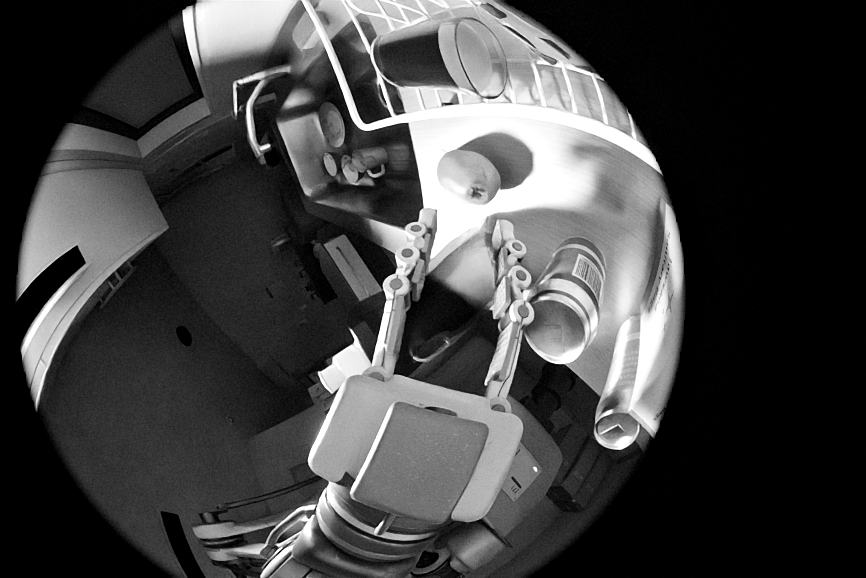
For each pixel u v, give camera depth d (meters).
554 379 0.358
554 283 0.088
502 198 0.177
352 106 0.140
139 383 0.845
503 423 0.054
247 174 2.062
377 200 0.568
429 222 0.133
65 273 0.090
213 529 0.120
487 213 0.209
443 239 0.313
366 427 0.069
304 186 0.850
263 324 3.243
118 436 0.405
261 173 2.142
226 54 0.158
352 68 0.304
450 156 0.153
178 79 0.195
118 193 0.303
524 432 0.279
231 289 2.696
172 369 1.325
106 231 0.250
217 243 2.298
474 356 1.381
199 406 1.400
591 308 0.064
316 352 4.162
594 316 0.063
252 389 2.732
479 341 1.455
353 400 0.076
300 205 1.357
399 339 0.109
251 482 1.242
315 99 0.521
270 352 3.591
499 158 0.149
